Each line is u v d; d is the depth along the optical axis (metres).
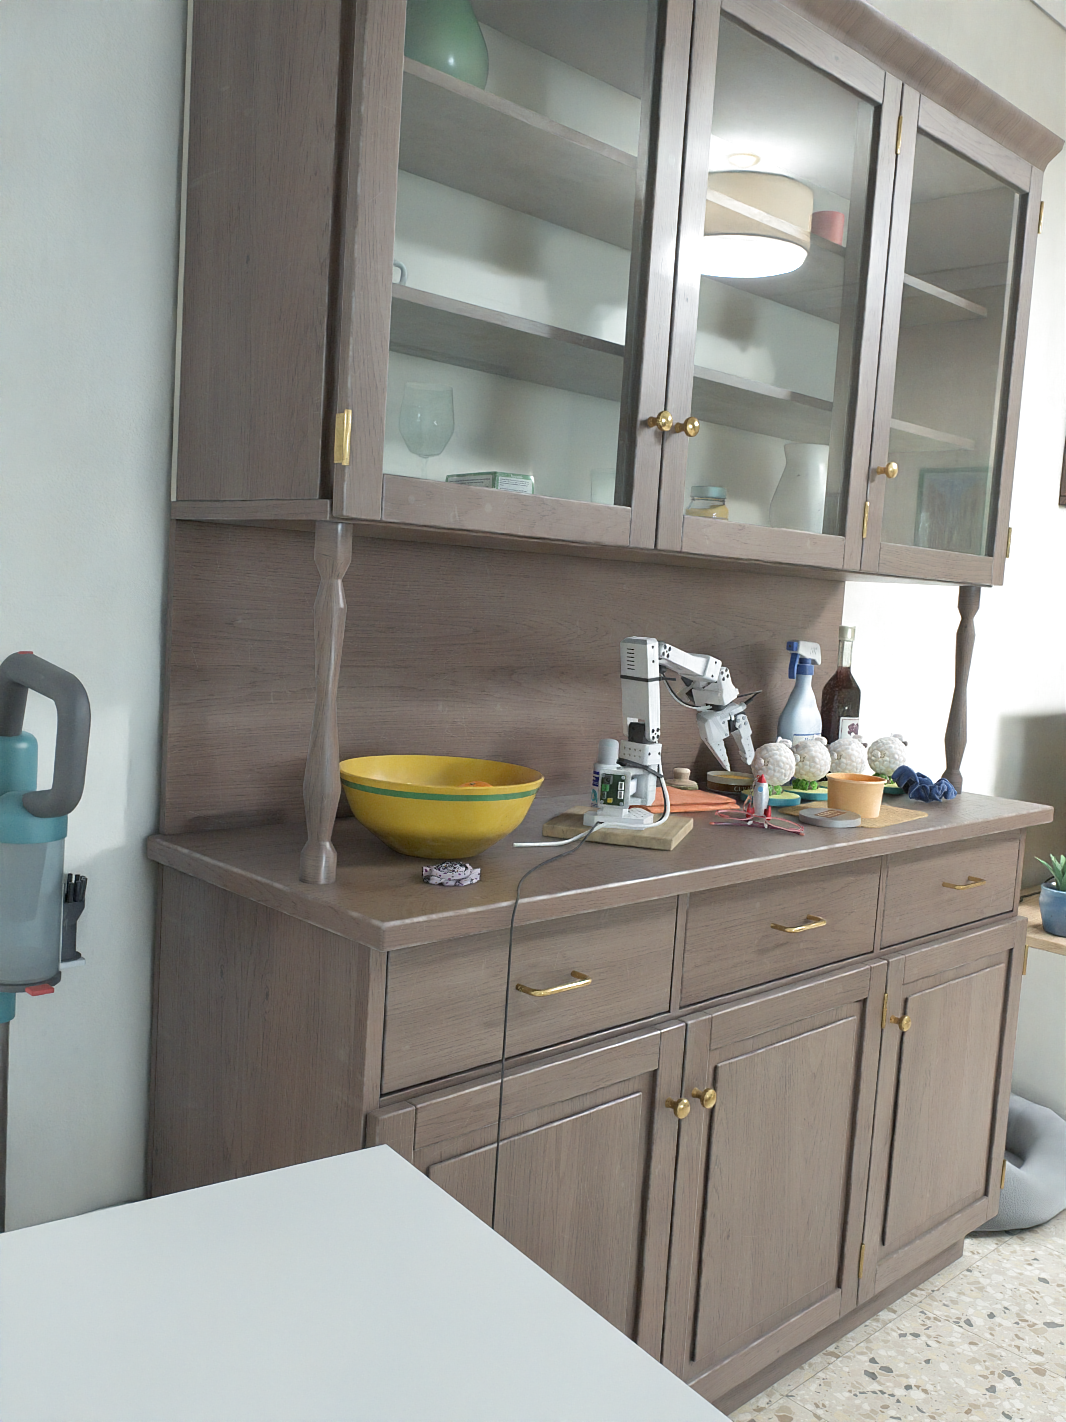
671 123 1.576
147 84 1.479
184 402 1.515
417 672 1.827
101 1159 1.594
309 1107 1.361
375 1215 0.724
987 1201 2.341
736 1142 1.741
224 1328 0.607
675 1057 1.618
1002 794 3.269
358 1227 0.709
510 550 1.927
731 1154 1.736
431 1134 1.333
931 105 1.989
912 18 2.576
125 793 1.560
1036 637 3.304
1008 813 2.188
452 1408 0.558
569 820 1.762
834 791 2.039
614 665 2.122
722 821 1.927
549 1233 1.488
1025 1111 2.787
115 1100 1.598
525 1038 1.450
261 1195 0.739
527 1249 1.464
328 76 1.293
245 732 1.638
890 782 2.350
